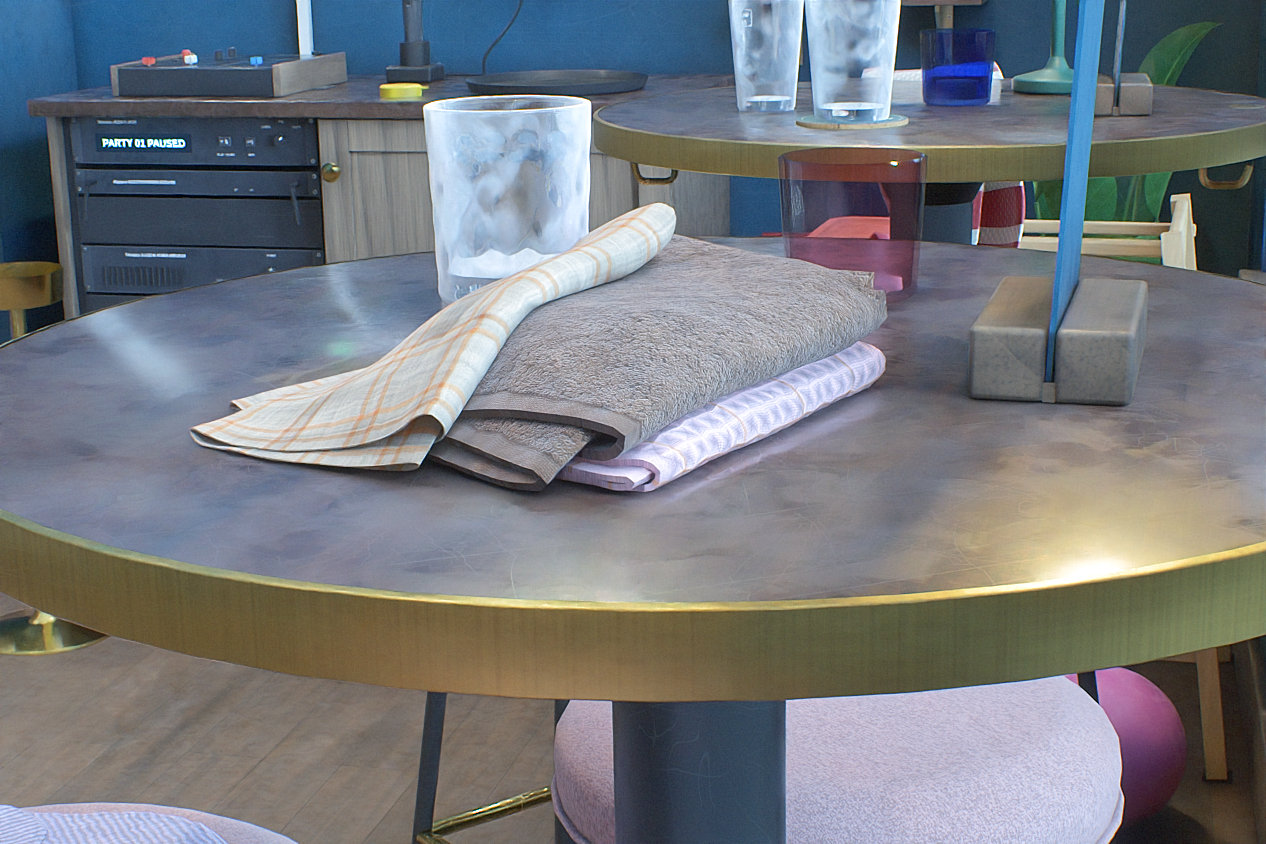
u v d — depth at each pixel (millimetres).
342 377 777
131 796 2878
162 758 3007
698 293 716
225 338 882
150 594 581
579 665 537
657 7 3818
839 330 719
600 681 537
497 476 642
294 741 3058
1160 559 560
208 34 4053
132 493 647
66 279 3695
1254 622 573
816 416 725
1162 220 3689
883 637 535
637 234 740
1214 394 745
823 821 1079
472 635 540
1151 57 3467
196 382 799
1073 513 604
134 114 3540
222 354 850
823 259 1047
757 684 535
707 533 592
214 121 3564
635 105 1890
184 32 4064
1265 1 3451
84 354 855
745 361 677
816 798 1090
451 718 3133
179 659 3407
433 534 597
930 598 534
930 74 1817
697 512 613
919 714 1191
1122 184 3536
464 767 2952
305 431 688
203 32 4054
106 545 593
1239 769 2889
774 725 848
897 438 693
